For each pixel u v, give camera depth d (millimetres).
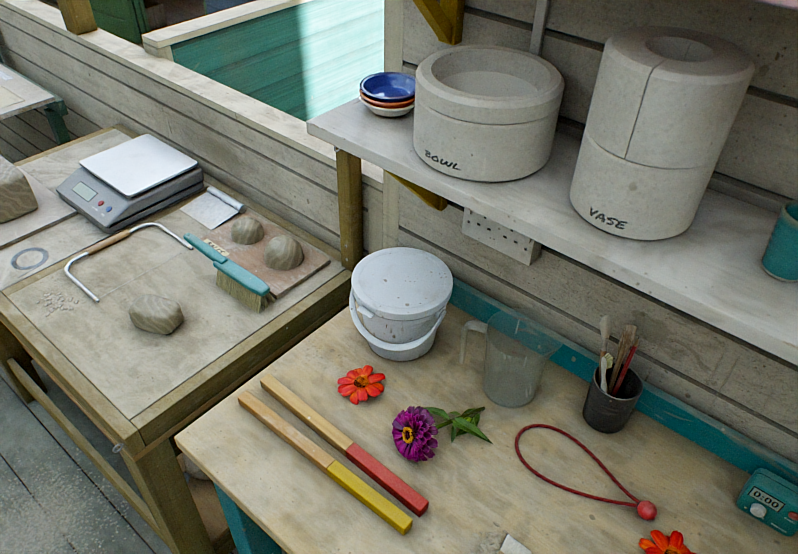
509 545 899
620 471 1005
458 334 1232
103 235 1531
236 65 1980
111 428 1115
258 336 1286
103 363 1219
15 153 2986
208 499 1604
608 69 655
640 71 617
